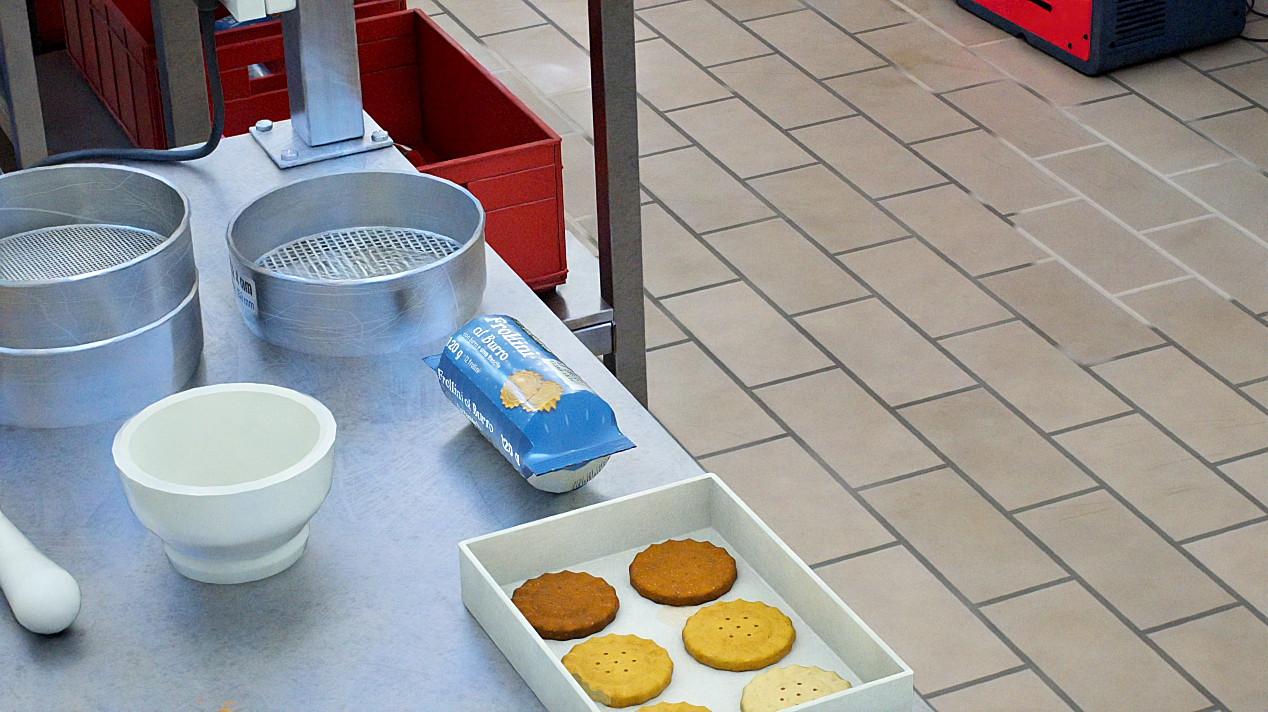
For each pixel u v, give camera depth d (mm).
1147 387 3292
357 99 1875
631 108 2767
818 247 3641
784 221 3711
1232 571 2945
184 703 1331
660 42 4267
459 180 2790
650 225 3714
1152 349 3372
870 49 4215
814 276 3569
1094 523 3036
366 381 1601
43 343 1538
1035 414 3245
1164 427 3210
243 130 3109
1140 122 3950
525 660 1328
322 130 1874
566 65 4201
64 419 1564
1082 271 3557
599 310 2858
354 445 1538
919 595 2925
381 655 1361
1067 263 3577
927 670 2807
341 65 1860
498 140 2971
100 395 1559
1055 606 2899
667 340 3433
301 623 1387
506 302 1681
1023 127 3949
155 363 1573
